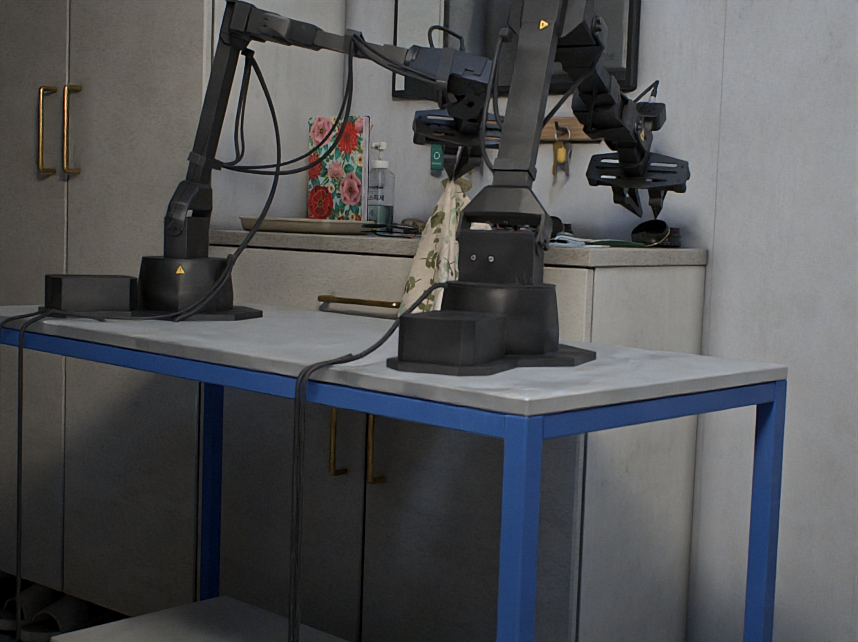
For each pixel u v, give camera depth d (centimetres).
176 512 231.9
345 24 249.2
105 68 239.5
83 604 275.5
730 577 202.8
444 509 192.7
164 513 234.0
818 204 191.2
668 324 194.7
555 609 180.8
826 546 192.7
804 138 192.2
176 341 145.0
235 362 136.2
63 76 247.7
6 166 261.0
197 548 229.8
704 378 129.6
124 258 238.3
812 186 191.7
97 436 245.7
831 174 189.8
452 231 187.2
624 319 184.0
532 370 129.2
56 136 249.9
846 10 187.4
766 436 142.1
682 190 185.6
